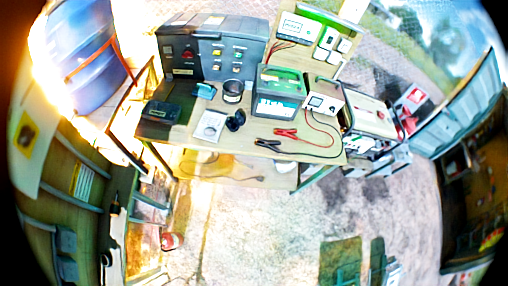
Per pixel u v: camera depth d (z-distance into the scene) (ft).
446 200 5.792
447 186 6.448
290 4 1.826
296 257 3.612
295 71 2.188
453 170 5.564
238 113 2.306
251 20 2.269
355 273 3.481
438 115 4.153
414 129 3.920
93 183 1.080
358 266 3.610
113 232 1.083
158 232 2.232
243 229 3.770
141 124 2.048
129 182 1.418
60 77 0.961
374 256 3.814
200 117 2.320
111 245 0.996
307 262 3.572
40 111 0.266
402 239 4.214
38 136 0.267
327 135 2.646
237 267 3.241
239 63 2.412
